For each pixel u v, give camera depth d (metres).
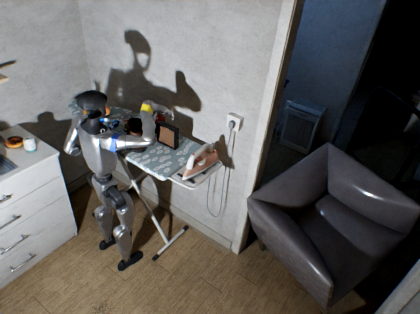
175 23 1.788
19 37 1.966
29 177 1.905
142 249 2.451
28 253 2.149
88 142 1.673
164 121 2.094
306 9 3.069
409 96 3.979
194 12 1.683
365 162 3.538
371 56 5.823
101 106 1.600
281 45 1.484
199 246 2.513
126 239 2.134
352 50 3.007
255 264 2.428
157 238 2.540
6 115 2.103
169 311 2.104
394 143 3.882
